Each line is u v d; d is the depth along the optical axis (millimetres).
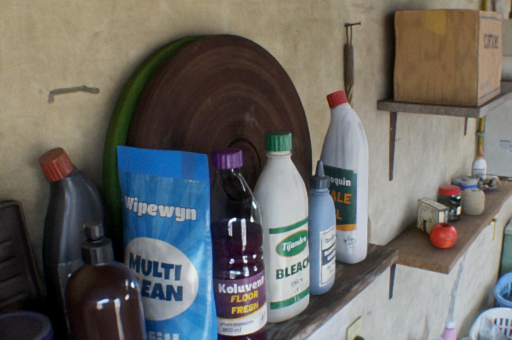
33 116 584
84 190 590
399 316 1642
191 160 549
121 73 676
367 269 907
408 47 1238
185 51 694
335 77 1116
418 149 1571
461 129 1926
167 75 669
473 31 1143
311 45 1026
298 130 904
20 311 519
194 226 555
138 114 649
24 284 579
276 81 852
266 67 830
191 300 564
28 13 559
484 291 2712
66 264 577
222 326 646
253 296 642
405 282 1638
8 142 563
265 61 828
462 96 1191
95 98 649
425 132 1604
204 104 724
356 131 880
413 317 1761
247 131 797
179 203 558
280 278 734
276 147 710
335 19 1088
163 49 700
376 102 1292
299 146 908
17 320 506
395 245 1444
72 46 612
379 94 1301
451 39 1174
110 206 646
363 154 887
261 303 655
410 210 1581
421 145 1588
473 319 2594
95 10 630
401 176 1485
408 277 1654
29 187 591
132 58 687
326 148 917
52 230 577
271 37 921
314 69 1045
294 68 989
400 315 1648
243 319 643
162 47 712
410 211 1583
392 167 1411
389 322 1576
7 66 549
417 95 1252
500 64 1405
